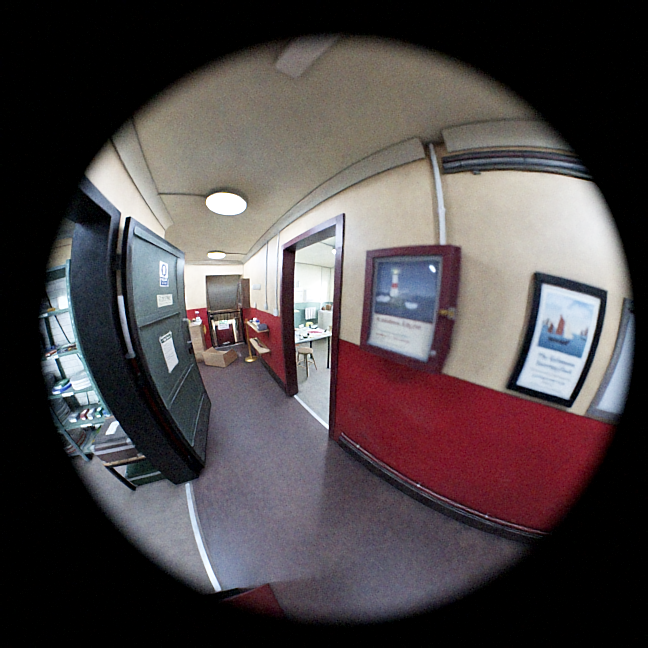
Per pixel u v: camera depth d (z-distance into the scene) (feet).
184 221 2.889
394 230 2.073
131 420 0.992
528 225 0.677
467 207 1.191
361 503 2.265
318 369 9.370
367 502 2.281
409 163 1.484
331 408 4.061
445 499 1.563
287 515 1.832
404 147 1.274
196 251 6.112
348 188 2.492
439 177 1.252
